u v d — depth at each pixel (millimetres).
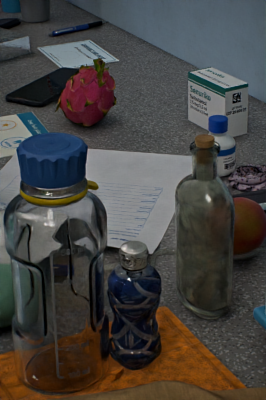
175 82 1480
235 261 957
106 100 1267
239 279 924
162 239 1005
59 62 1589
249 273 934
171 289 911
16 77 1526
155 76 1510
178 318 863
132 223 1039
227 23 1436
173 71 1531
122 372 783
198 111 1296
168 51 1637
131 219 1048
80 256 700
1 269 839
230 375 775
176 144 1245
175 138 1265
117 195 1106
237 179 1116
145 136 1274
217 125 1124
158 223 1038
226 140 1133
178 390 727
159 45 1663
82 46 1674
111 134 1284
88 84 1248
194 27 1533
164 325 847
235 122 1256
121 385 767
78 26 1772
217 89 1240
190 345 817
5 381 774
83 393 758
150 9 1662
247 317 861
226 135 1138
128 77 1508
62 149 688
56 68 1563
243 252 939
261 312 797
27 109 1385
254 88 1410
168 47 1634
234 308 876
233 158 1144
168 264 955
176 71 1531
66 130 1302
